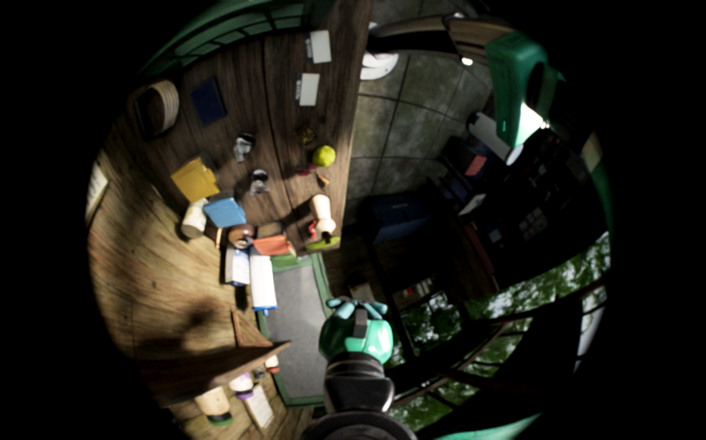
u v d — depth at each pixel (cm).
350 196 186.6
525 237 173.3
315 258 94.5
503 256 237.2
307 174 41.4
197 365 11.1
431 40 18.8
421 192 227.0
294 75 17.6
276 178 38.6
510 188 196.9
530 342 41.3
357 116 100.3
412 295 197.1
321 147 32.5
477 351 89.7
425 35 17.7
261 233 55.0
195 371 8.2
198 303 30.2
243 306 61.5
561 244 67.0
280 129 27.2
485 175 233.9
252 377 36.7
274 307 52.0
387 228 176.7
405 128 119.4
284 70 15.9
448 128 124.6
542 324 43.6
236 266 48.6
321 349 13.1
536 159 98.4
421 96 89.6
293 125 27.6
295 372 54.9
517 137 15.8
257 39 7.5
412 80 75.5
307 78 19.0
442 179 201.0
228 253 50.6
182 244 29.6
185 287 26.3
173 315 16.5
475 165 125.4
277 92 19.5
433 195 192.4
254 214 46.8
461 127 124.0
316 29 9.5
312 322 73.7
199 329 24.8
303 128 27.8
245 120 21.6
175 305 19.2
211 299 38.4
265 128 25.4
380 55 48.6
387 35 29.1
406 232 210.9
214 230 44.1
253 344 41.9
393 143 133.1
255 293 50.2
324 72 18.8
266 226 52.5
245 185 35.9
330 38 12.0
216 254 50.7
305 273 89.2
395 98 90.4
